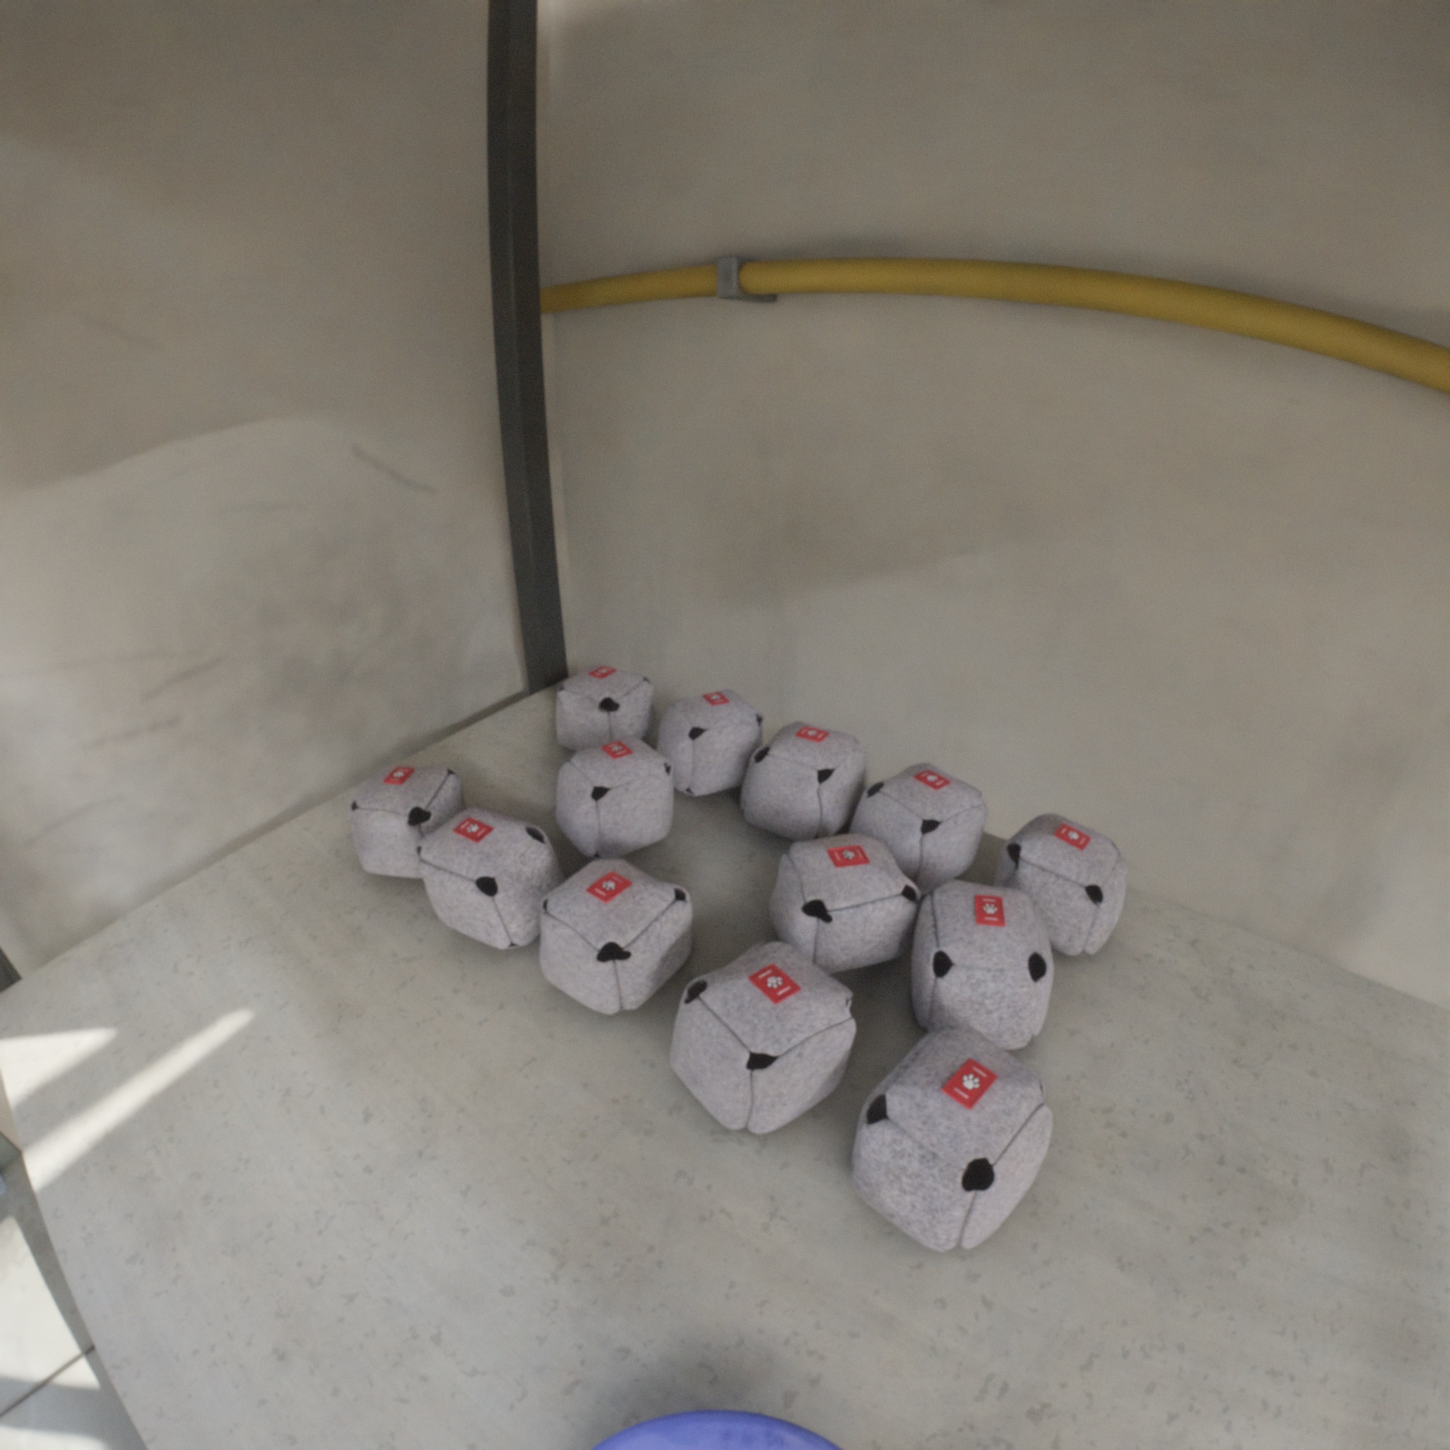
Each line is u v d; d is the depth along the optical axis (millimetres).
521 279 476
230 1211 231
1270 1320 187
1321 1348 170
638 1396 192
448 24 379
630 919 320
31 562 326
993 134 336
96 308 298
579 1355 204
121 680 407
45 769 371
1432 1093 257
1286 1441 142
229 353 390
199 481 411
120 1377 154
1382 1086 270
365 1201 248
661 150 465
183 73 256
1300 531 345
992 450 447
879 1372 199
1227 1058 304
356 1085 298
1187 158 279
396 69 372
